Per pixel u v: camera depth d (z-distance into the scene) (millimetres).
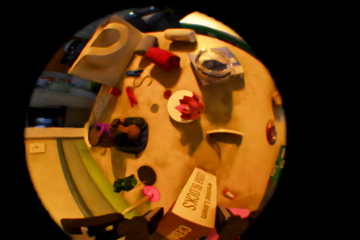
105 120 371
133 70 289
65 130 440
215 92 186
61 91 902
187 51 207
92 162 400
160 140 255
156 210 87
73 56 1634
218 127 188
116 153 338
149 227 64
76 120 1429
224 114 179
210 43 167
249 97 142
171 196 240
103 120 378
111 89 292
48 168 210
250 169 143
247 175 146
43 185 138
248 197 133
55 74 1646
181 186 228
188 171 220
